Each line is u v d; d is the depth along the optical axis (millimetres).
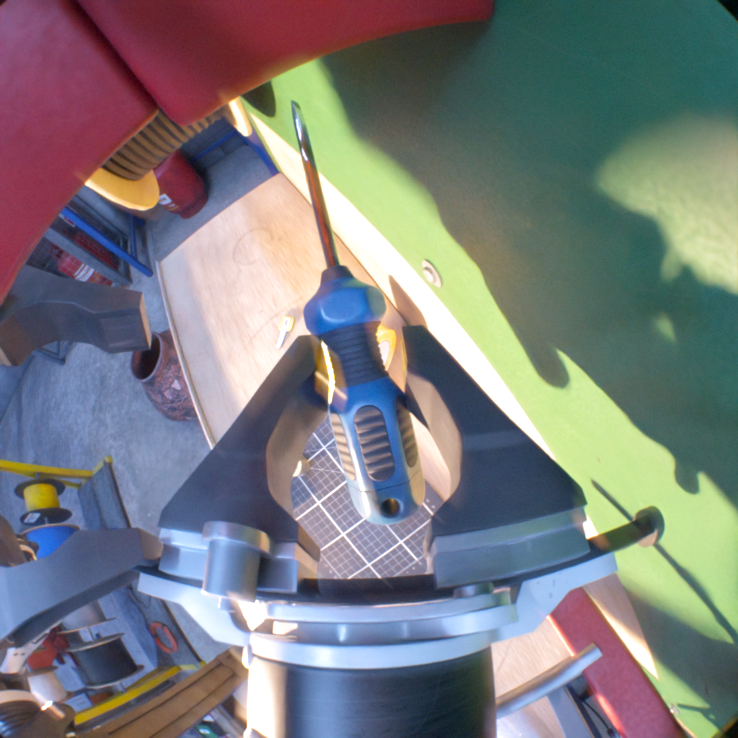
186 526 70
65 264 1421
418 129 99
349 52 87
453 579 59
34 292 82
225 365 459
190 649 1053
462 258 146
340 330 116
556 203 68
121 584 64
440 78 67
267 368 442
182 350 488
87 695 868
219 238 541
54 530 854
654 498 83
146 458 1379
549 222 76
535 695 66
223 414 439
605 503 129
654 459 77
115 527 1270
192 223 1768
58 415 1676
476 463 77
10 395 2006
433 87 72
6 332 72
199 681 273
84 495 1376
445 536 65
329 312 113
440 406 98
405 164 129
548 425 162
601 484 127
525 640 271
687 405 54
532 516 64
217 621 57
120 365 1590
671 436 65
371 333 122
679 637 64
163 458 1355
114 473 1408
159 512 1286
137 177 235
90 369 1671
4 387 1881
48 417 1715
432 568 67
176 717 177
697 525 57
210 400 450
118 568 53
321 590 65
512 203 85
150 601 1109
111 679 565
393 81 85
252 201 550
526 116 54
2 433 1993
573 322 93
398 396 121
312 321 120
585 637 76
